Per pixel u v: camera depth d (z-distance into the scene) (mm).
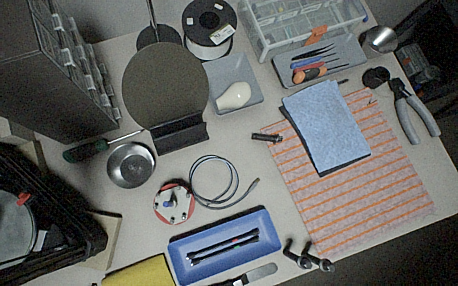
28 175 293
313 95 359
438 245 1080
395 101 372
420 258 1068
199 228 337
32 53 177
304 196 344
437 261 1068
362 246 338
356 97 372
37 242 265
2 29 178
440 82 1132
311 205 342
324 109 357
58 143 354
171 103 279
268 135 341
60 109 259
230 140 360
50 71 201
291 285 1037
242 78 371
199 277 310
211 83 373
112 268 326
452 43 1261
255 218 338
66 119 283
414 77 1058
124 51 382
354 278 1048
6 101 218
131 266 318
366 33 397
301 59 384
